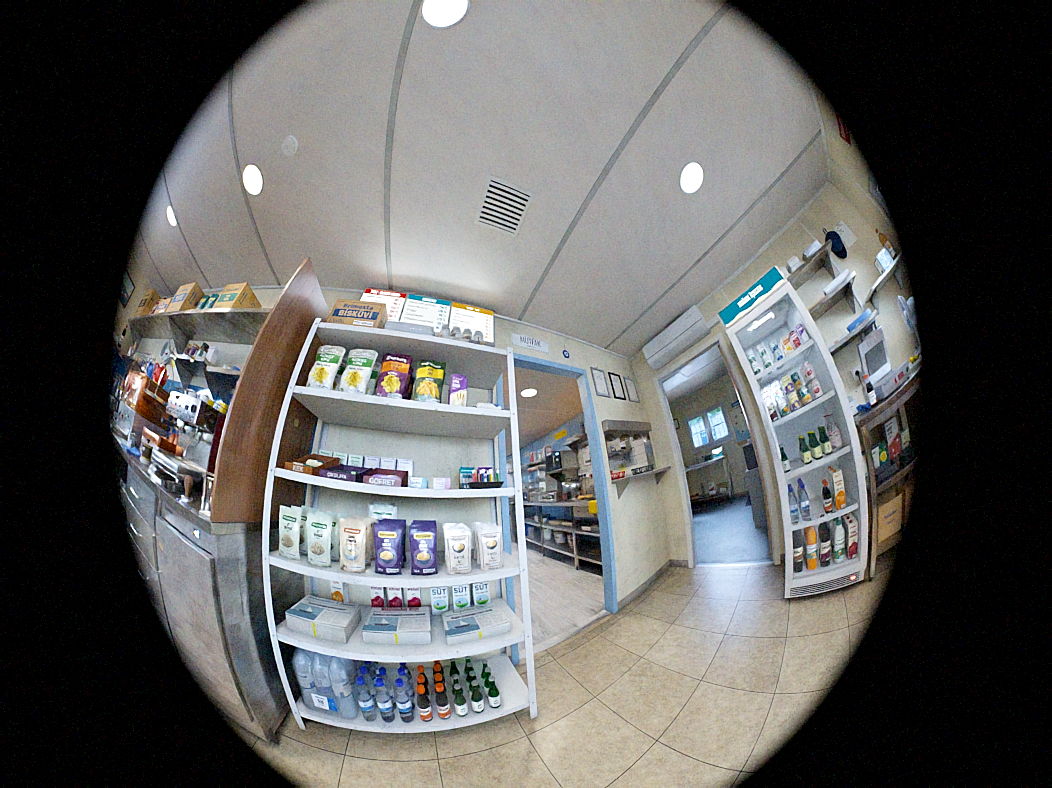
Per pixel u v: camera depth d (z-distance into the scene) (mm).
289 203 519
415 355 1018
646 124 482
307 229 716
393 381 812
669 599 1017
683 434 4072
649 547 1508
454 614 674
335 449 877
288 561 343
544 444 4515
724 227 835
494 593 941
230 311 444
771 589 418
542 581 2016
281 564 320
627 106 431
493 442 1305
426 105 433
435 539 672
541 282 1475
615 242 1158
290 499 569
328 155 442
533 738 276
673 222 942
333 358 723
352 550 505
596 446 1688
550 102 479
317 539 455
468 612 702
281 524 395
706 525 2108
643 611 1015
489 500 1163
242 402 319
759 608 382
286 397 533
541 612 1360
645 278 1403
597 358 2175
